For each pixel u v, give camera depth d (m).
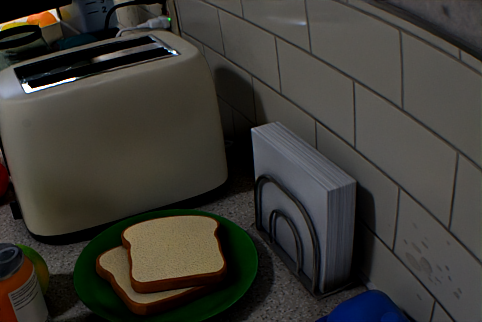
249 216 0.713
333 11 0.464
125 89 0.651
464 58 0.309
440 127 0.373
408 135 0.424
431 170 0.406
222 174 0.743
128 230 0.692
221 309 0.579
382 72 0.428
